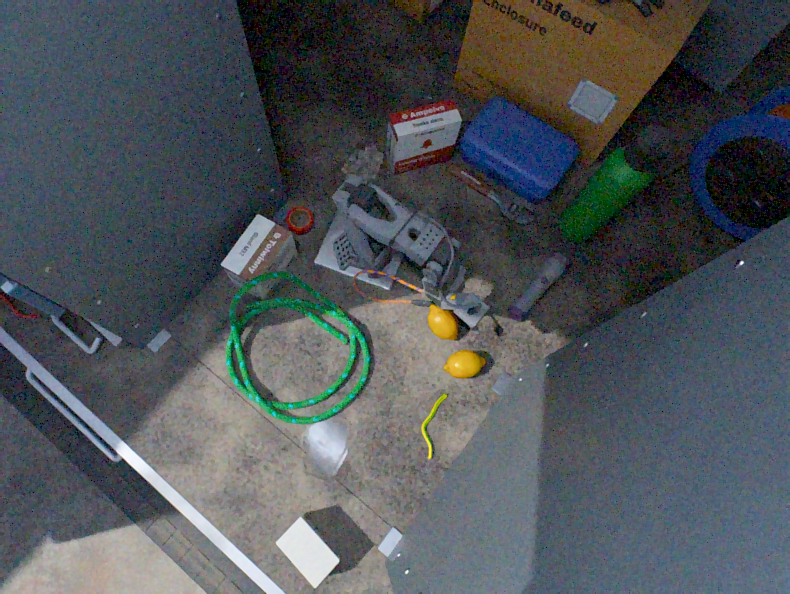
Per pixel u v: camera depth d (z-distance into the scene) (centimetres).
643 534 22.8
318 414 83.3
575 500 31.6
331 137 101.8
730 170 86.2
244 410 83.9
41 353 85.6
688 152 104.1
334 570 76.8
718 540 18.5
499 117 95.9
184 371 85.6
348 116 103.6
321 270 92.4
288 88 105.2
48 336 86.6
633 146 72.8
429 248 66.8
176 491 79.4
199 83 57.9
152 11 47.2
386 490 80.8
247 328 88.4
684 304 37.8
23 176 47.0
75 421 88.7
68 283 60.9
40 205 50.6
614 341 47.5
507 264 94.3
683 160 101.2
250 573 76.1
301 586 76.0
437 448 83.1
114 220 60.6
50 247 55.1
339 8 112.8
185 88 56.6
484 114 96.0
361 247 75.4
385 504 80.1
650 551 21.6
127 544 153.5
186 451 81.5
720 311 31.4
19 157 45.5
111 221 60.3
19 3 37.7
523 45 87.9
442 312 85.4
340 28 111.0
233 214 82.6
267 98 104.2
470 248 95.1
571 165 101.9
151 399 83.9
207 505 79.0
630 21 75.0
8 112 42.1
